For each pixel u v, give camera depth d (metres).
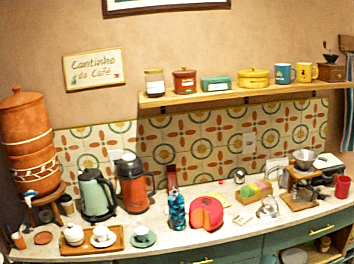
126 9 1.192
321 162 1.419
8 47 1.160
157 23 1.255
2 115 1.009
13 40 1.154
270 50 1.378
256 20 1.317
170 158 1.471
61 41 1.206
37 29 1.164
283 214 1.201
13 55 1.179
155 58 1.306
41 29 1.168
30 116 1.050
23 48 1.179
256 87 1.187
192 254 1.131
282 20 1.335
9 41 1.151
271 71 1.416
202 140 1.467
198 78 1.370
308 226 1.200
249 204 1.310
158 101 1.120
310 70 1.231
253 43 1.354
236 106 1.435
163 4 1.217
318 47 1.412
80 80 1.269
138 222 1.252
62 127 1.338
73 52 1.233
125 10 1.193
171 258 1.121
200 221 1.164
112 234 1.153
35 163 1.095
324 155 1.492
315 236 1.237
